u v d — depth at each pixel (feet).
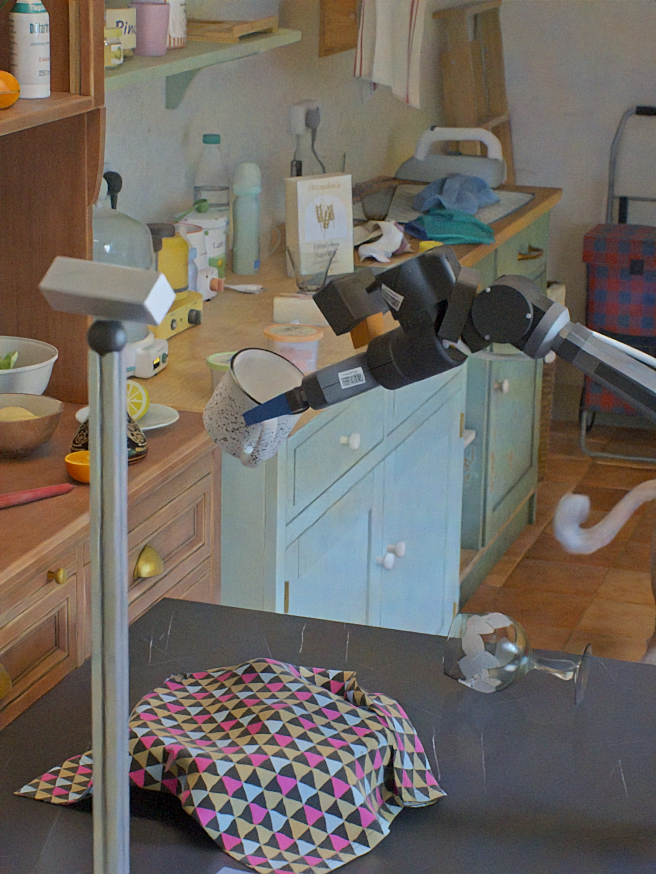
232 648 8.197
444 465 13.912
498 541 17.419
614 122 20.843
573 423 21.637
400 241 14.755
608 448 20.779
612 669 8.067
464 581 16.415
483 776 7.135
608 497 19.262
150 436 10.103
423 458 13.380
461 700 7.753
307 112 16.053
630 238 19.876
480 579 16.934
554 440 21.014
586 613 16.396
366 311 6.681
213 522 10.507
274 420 6.921
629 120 20.793
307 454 10.976
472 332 6.497
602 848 6.648
